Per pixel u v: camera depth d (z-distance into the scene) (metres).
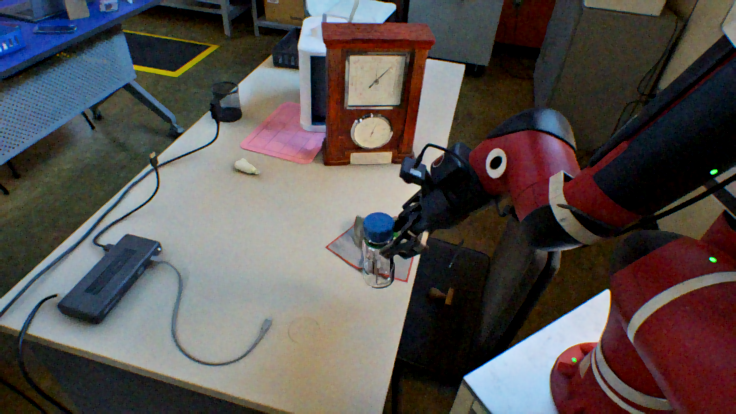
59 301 0.859
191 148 1.268
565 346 0.814
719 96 0.346
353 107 1.143
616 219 0.448
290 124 1.390
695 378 0.408
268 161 1.242
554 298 1.876
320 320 0.861
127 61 2.281
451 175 0.627
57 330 0.812
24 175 2.286
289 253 0.987
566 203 0.466
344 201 1.131
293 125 1.386
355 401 0.745
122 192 1.109
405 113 1.178
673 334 0.434
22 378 1.490
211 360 0.786
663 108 0.387
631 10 2.269
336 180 1.194
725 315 0.412
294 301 0.891
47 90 1.876
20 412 1.407
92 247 0.968
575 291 1.911
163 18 4.072
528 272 0.827
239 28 3.988
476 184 0.622
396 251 0.714
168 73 3.228
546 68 2.905
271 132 1.349
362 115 1.166
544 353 0.801
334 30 1.040
